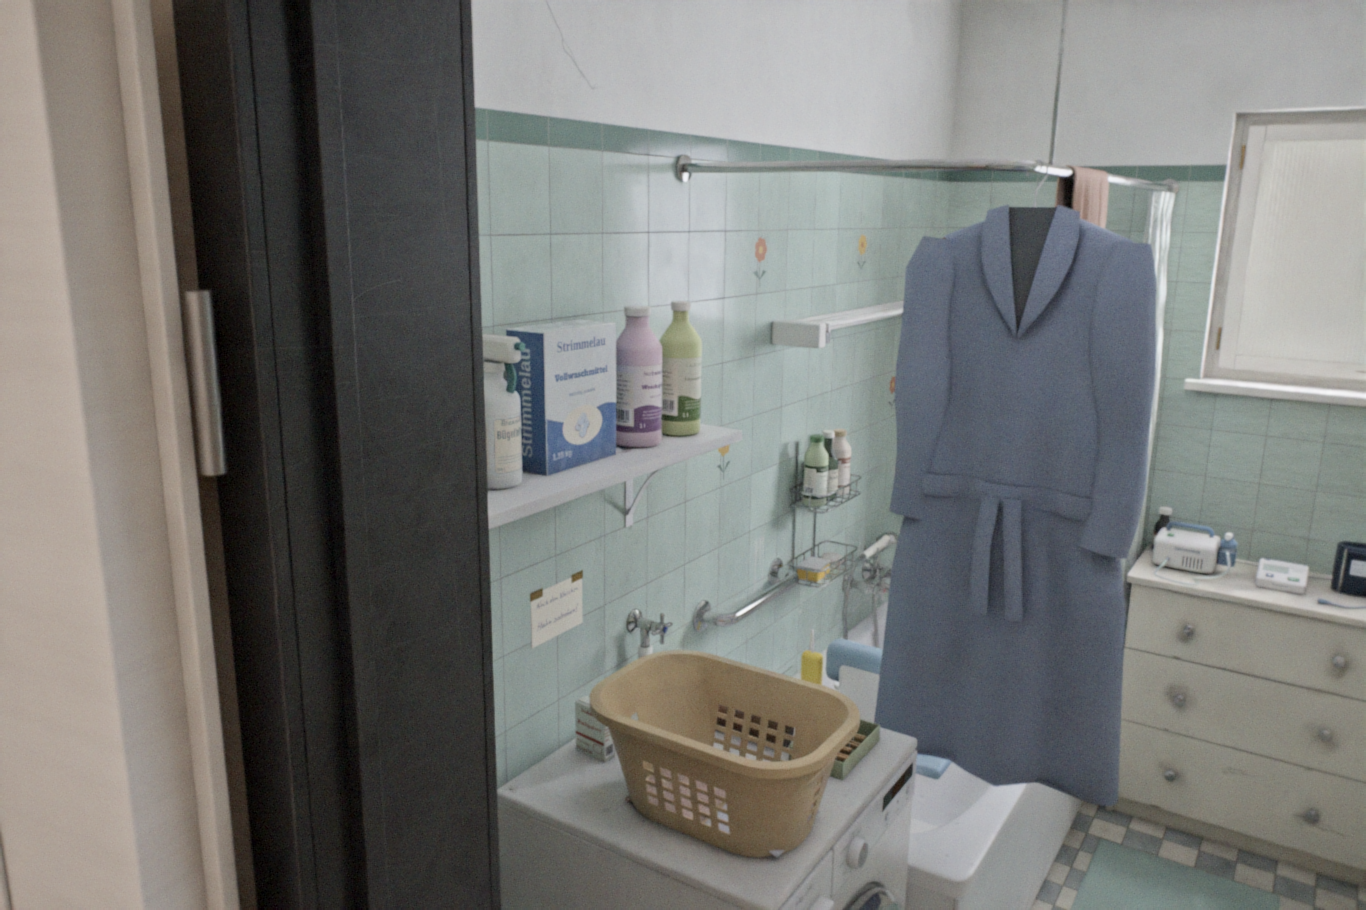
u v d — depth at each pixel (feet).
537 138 5.704
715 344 7.610
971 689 6.892
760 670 5.916
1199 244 10.149
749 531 8.467
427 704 2.291
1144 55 10.133
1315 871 9.650
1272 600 9.350
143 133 1.681
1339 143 9.556
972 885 6.754
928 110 10.611
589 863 5.502
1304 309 9.951
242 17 1.707
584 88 6.017
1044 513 6.408
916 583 6.888
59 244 1.626
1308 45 9.388
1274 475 10.157
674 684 6.110
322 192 1.840
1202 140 9.992
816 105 8.503
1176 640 9.858
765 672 5.891
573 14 5.850
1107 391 5.993
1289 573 9.615
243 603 1.982
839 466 9.210
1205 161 10.010
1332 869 9.566
